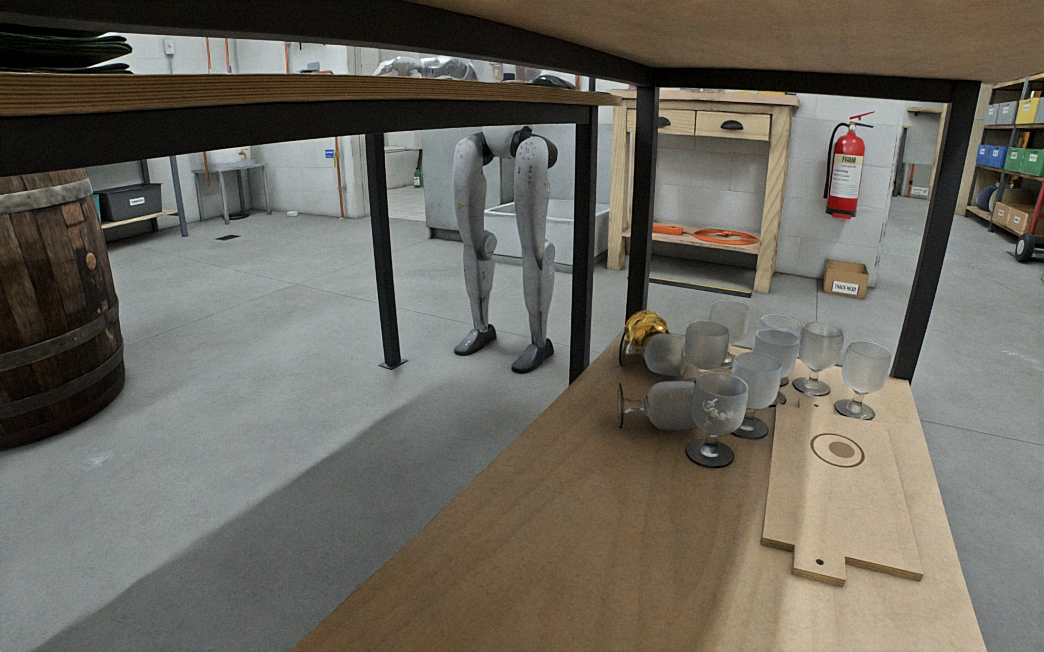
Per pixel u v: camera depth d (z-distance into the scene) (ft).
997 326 6.465
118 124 1.165
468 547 1.963
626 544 1.968
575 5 1.494
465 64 5.194
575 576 1.823
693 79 3.296
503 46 1.839
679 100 7.598
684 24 1.733
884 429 2.547
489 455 4.146
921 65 2.146
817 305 7.326
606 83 9.400
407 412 4.745
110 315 4.583
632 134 9.144
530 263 5.296
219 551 3.038
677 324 6.689
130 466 3.780
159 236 12.473
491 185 9.997
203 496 3.524
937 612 1.534
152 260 10.117
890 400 2.896
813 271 8.600
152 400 4.785
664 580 1.786
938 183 2.733
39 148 1.022
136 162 12.421
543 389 5.153
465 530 2.052
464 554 1.928
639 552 1.924
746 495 2.203
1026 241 9.660
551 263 5.446
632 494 2.250
